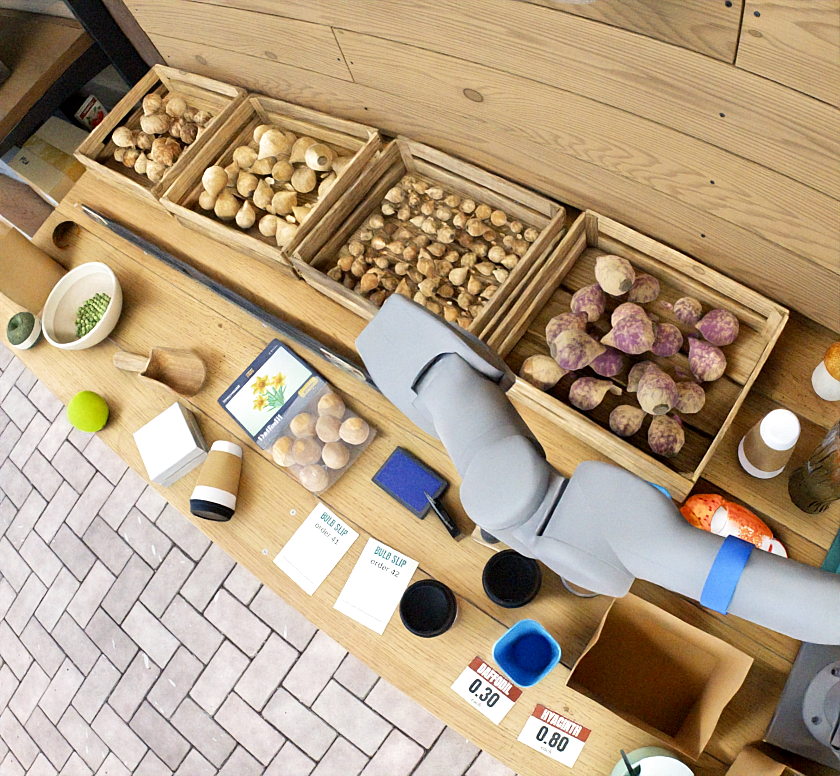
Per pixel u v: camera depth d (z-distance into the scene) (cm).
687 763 68.0
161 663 174.4
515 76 76.7
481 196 100.0
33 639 186.4
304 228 98.4
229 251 110.4
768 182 65.7
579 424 79.2
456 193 102.6
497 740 74.1
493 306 86.4
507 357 90.5
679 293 88.1
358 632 82.6
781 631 31.3
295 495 91.4
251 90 122.2
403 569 84.2
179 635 176.3
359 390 94.9
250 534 90.8
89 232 122.4
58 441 211.0
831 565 71.4
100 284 111.8
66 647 182.9
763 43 50.7
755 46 51.6
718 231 79.0
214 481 88.4
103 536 193.4
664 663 72.8
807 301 78.6
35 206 174.9
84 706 174.6
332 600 84.9
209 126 112.3
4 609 193.0
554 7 62.7
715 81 58.4
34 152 156.2
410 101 95.6
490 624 79.4
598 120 75.0
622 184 83.4
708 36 54.2
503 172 98.6
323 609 84.7
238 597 176.6
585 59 67.0
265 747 159.8
